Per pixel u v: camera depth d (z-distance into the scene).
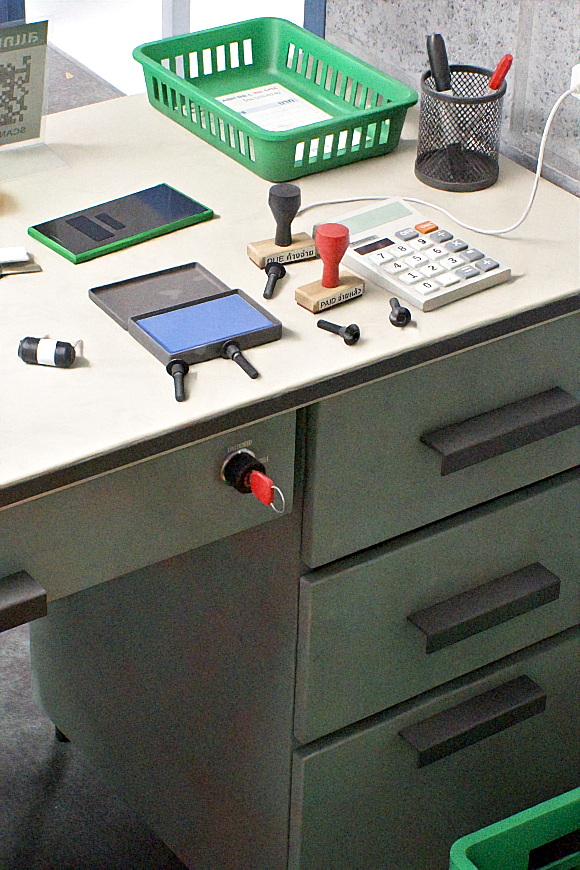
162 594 2.146
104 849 2.380
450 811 2.186
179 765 2.230
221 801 2.172
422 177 2.078
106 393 1.734
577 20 2.034
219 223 1.996
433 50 2.048
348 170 2.101
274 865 2.115
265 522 1.931
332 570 1.920
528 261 1.951
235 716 2.091
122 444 1.674
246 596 2.001
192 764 2.203
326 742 2.028
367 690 2.016
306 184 2.072
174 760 2.236
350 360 1.790
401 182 2.082
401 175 2.096
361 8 2.313
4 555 1.671
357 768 2.062
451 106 2.059
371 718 2.059
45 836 2.394
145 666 2.228
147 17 3.855
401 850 2.167
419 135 2.093
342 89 2.203
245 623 2.018
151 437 1.688
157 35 3.784
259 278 1.907
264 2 3.935
